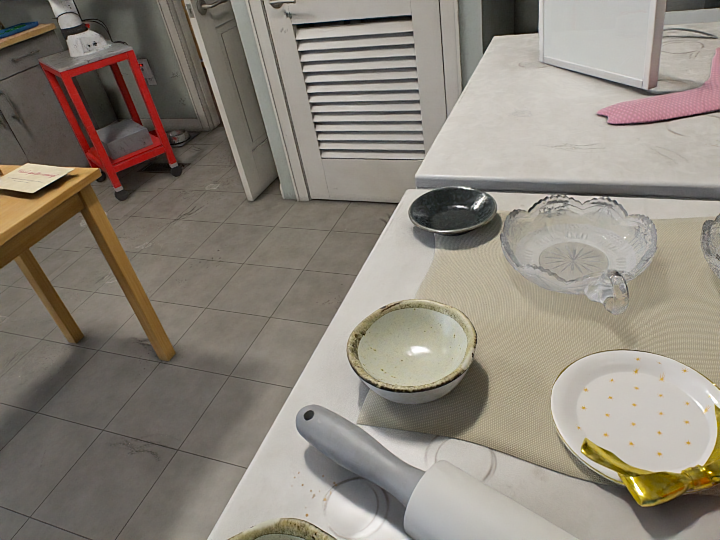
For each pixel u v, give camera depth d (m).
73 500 1.580
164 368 1.970
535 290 0.538
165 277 2.451
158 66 3.726
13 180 1.543
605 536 0.344
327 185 2.728
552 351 0.472
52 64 2.831
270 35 2.345
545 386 0.443
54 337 2.220
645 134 0.765
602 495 0.365
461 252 0.607
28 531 1.521
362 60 2.294
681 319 0.478
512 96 0.954
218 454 1.631
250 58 2.445
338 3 2.161
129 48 2.883
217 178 3.221
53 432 1.804
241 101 2.720
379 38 2.207
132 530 1.474
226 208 2.896
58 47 3.184
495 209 0.629
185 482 1.570
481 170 0.755
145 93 3.019
